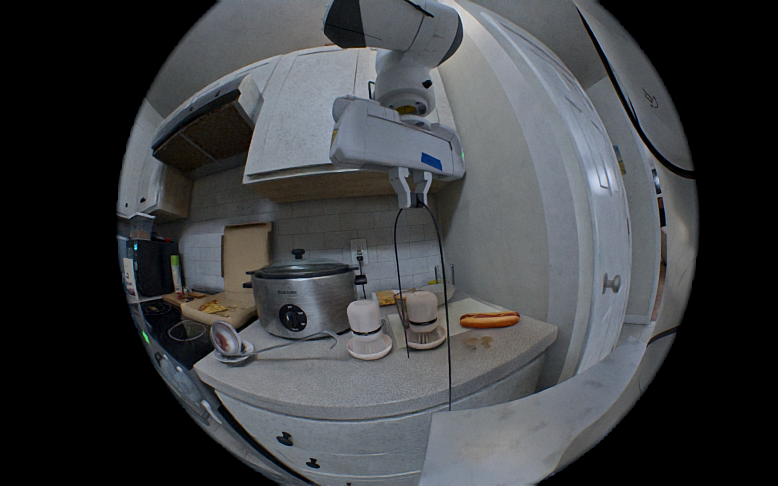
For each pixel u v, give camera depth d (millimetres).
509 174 425
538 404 114
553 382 217
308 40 630
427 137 228
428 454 81
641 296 493
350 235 777
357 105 162
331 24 101
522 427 85
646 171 476
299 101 490
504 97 374
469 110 544
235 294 541
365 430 153
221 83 375
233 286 549
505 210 456
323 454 107
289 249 700
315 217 748
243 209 655
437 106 606
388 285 786
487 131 480
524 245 393
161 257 254
